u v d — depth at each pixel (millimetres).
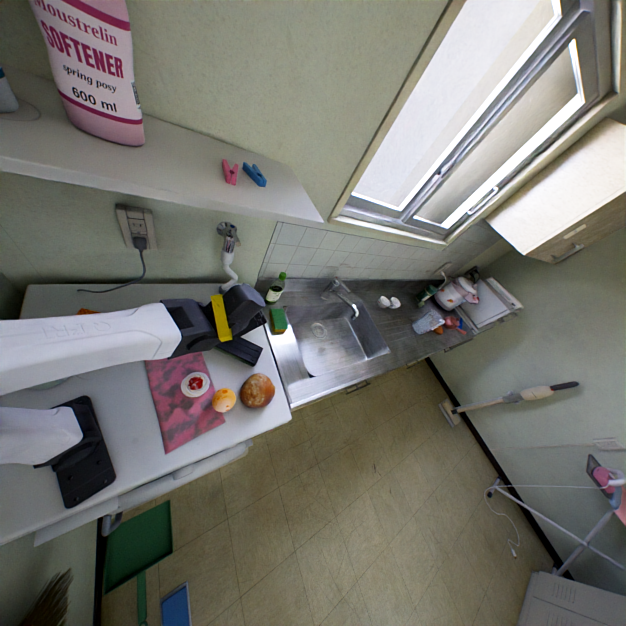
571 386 1581
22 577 483
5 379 166
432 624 1230
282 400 656
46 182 416
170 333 263
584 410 1621
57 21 217
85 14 217
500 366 2018
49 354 179
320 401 1693
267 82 411
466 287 1569
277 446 1383
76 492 387
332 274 1100
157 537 964
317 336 1204
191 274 755
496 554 1638
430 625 1224
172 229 590
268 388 600
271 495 1230
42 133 258
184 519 1032
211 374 607
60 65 242
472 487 1883
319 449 1488
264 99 430
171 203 532
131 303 617
